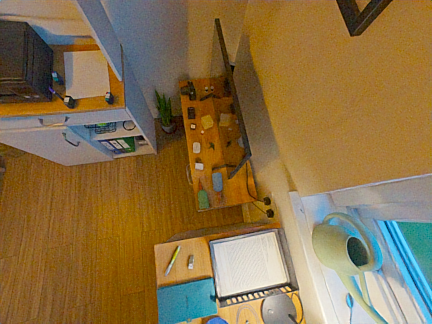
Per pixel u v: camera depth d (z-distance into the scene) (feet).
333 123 1.651
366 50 1.311
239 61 3.852
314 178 2.011
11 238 4.664
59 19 2.848
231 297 2.464
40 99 2.806
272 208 3.130
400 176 1.205
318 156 1.900
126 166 5.351
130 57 3.690
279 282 2.553
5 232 4.694
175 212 5.087
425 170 1.089
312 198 2.337
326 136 1.754
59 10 2.840
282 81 2.364
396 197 1.640
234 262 2.585
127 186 5.193
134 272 4.614
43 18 2.827
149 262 4.698
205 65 4.184
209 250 2.636
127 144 4.732
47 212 4.870
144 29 3.220
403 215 1.715
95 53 3.198
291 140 2.353
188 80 4.369
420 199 1.490
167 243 2.623
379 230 1.968
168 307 2.339
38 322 4.255
